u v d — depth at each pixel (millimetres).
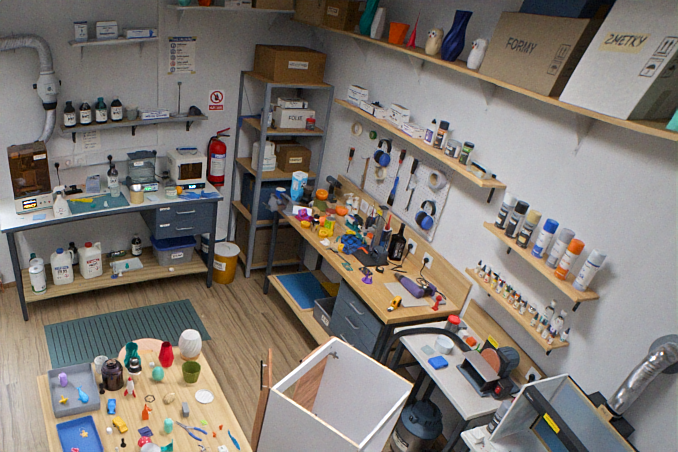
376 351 2968
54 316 4101
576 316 2027
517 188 2133
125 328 3993
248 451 2099
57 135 3457
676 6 1248
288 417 2465
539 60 1609
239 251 4211
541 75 1619
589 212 1807
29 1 2621
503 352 2352
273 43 3262
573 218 1889
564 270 1881
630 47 1355
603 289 1848
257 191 3819
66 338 3914
